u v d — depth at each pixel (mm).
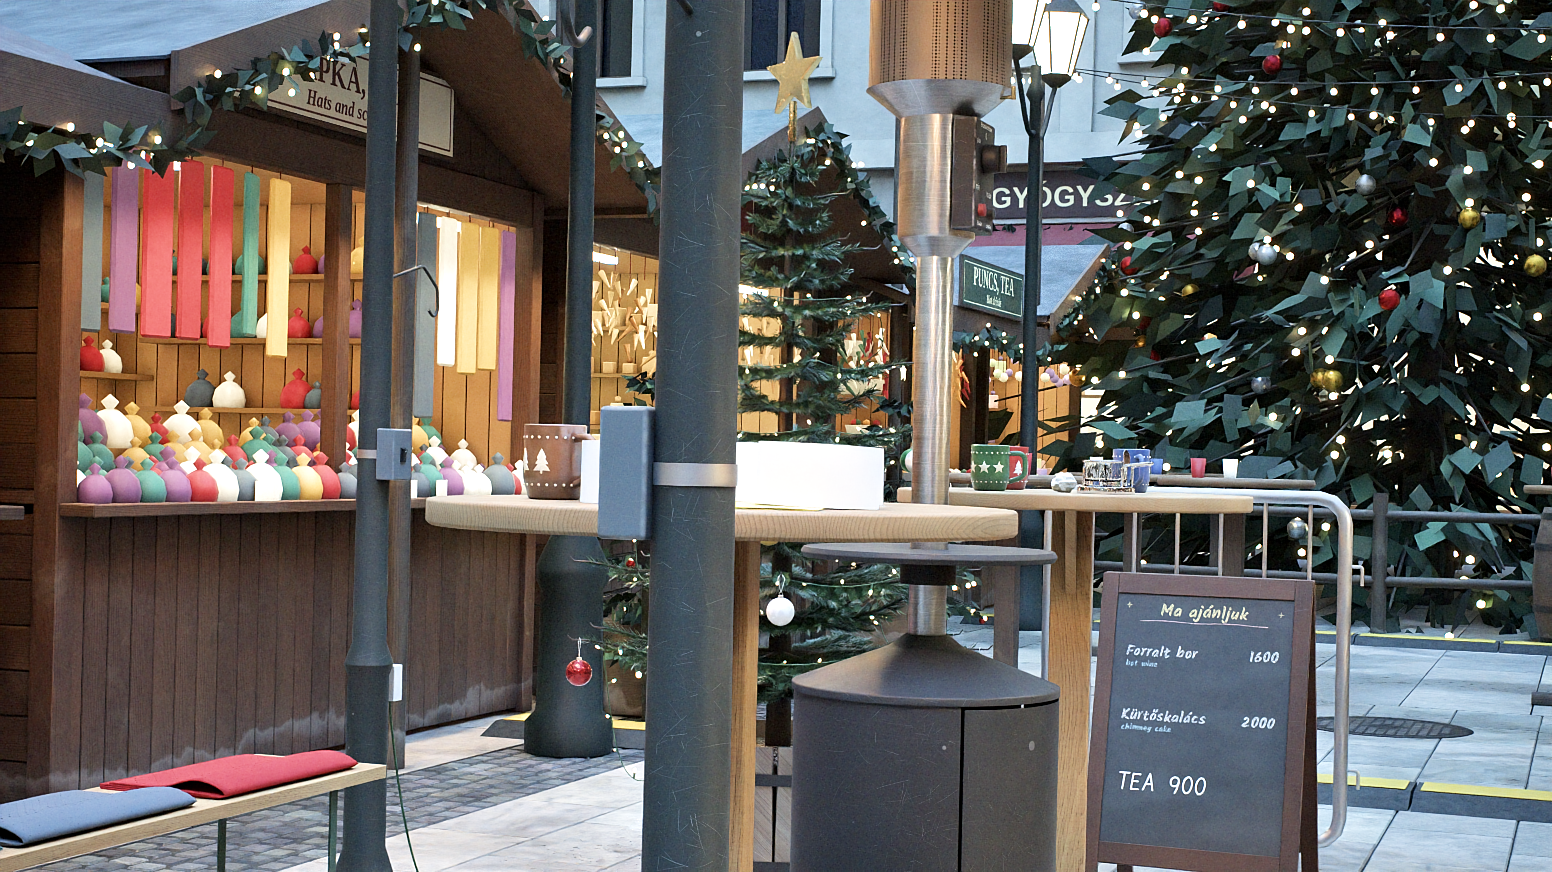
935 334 3318
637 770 7647
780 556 5716
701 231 1859
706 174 1859
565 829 6427
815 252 5642
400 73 7548
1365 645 13837
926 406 3320
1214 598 5036
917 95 3266
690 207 1859
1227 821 4885
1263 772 4886
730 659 1885
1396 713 10034
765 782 5446
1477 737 9210
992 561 3161
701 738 1858
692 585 1856
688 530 1857
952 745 3139
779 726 5706
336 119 7801
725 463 1870
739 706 2456
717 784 1867
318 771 4402
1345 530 5570
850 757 3177
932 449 3318
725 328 1868
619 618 9085
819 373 5529
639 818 6645
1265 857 4830
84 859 5809
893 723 3146
